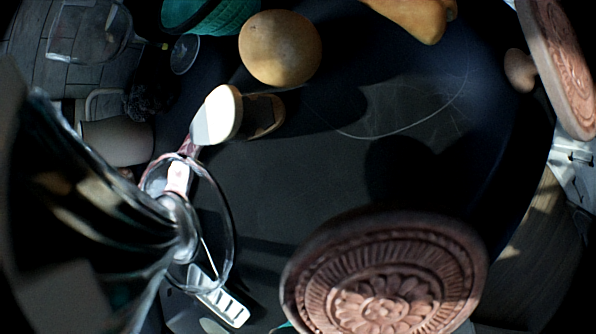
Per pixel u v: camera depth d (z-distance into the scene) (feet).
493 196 0.365
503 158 0.342
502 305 1.909
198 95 0.731
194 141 0.655
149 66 0.885
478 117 0.371
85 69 0.609
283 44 0.353
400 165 0.485
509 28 0.242
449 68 0.389
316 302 0.290
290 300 0.307
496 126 0.345
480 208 0.387
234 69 0.649
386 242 0.234
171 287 1.762
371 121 0.503
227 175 0.714
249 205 0.691
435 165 0.444
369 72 0.485
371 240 0.244
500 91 0.321
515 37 0.238
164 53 0.815
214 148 0.724
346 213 0.275
